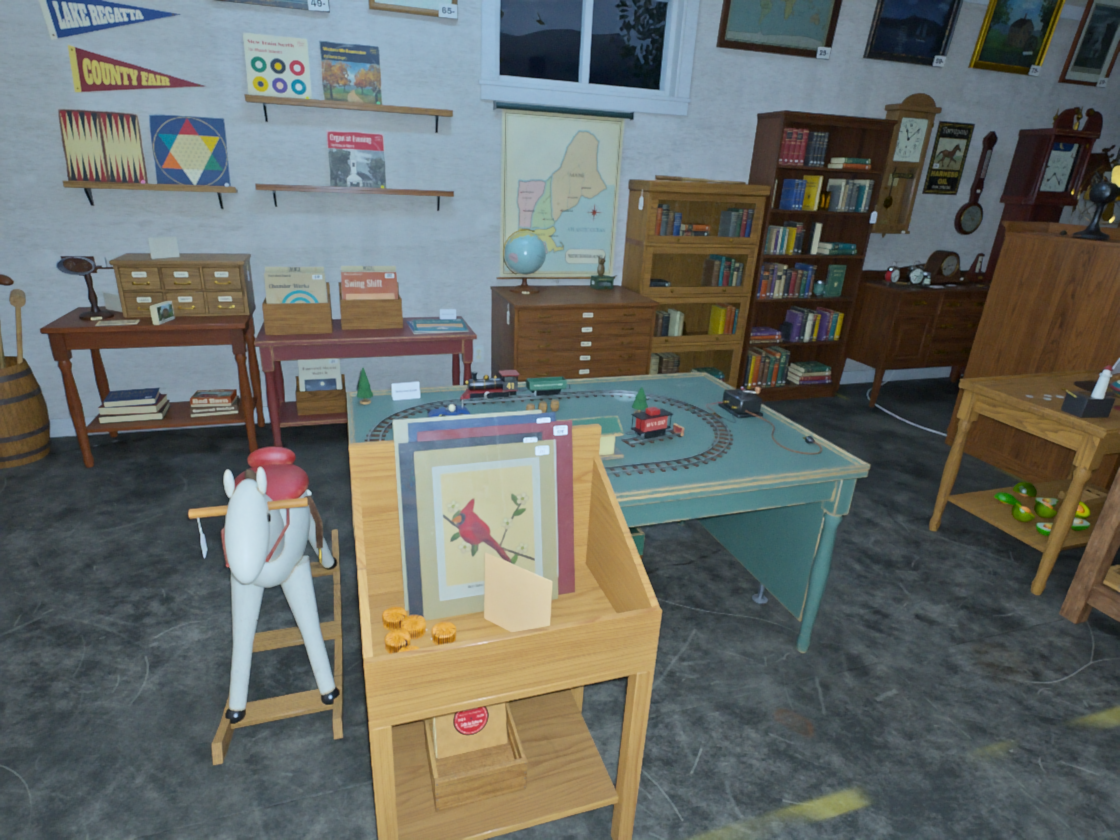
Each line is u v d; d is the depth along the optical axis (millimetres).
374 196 3745
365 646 1169
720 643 2288
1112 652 2338
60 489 3111
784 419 2332
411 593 1450
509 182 3928
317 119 3515
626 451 2025
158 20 3154
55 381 3586
